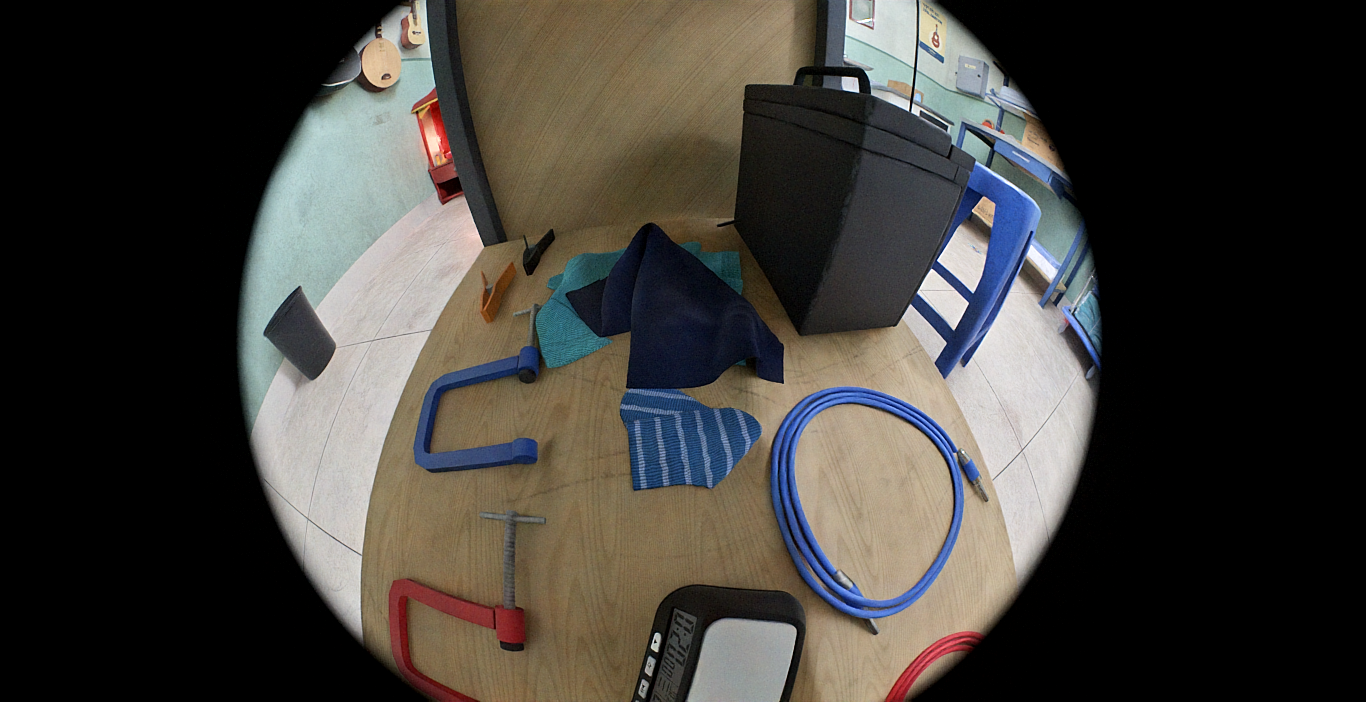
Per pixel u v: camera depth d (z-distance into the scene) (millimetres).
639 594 147
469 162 357
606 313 311
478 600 127
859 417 232
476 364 285
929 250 208
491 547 160
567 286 321
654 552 169
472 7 162
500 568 150
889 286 243
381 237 971
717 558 164
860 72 140
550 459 216
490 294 353
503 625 106
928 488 172
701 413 239
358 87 429
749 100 290
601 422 241
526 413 245
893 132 129
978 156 1135
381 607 88
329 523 228
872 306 264
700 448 216
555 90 330
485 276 407
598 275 370
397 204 1056
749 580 151
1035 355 483
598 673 102
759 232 357
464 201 1434
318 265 569
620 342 303
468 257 870
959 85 885
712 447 211
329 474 304
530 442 208
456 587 130
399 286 796
